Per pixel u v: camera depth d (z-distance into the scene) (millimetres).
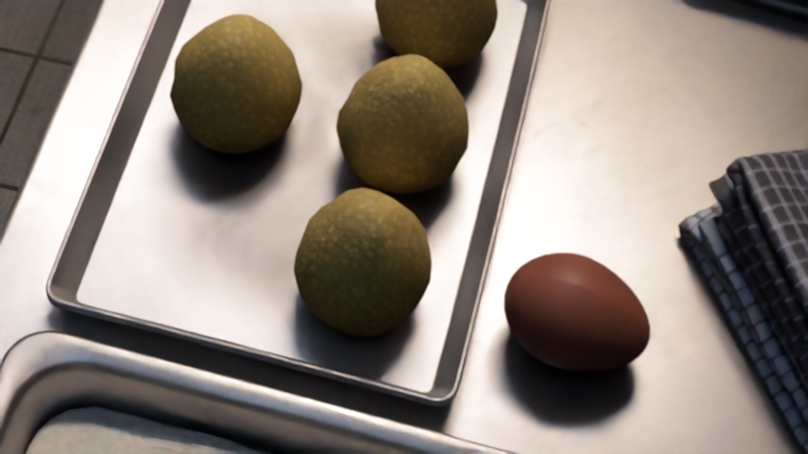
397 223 748
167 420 759
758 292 771
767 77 874
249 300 823
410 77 774
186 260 834
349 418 724
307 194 848
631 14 895
